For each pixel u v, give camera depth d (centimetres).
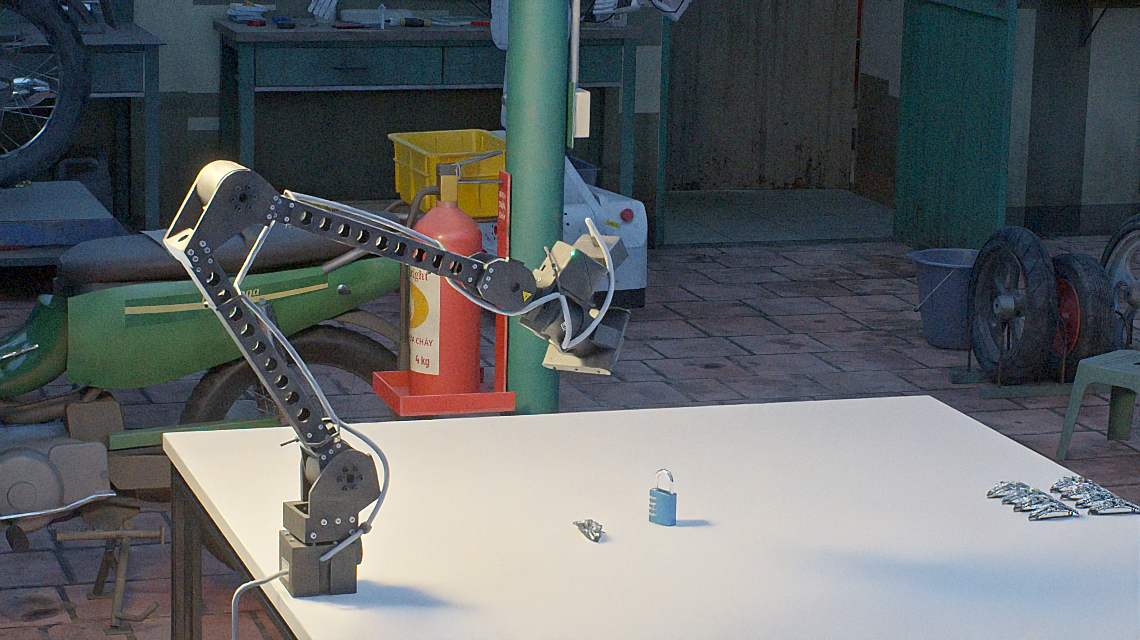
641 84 1036.0
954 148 1025.8
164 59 982.7
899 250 1060.2
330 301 596.2
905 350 887.4
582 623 358.8
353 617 358.9
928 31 1045.5
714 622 360.5
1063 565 389.3
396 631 353.8
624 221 915.1
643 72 1035.3
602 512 409.9
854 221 1121.2
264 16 990.0
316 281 592.9
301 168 1004.6
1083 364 752.4
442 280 526.4
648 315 931.0
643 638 353.5
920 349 889.5
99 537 587.4
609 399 812.9
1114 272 860.5
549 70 525.4
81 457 587.0
